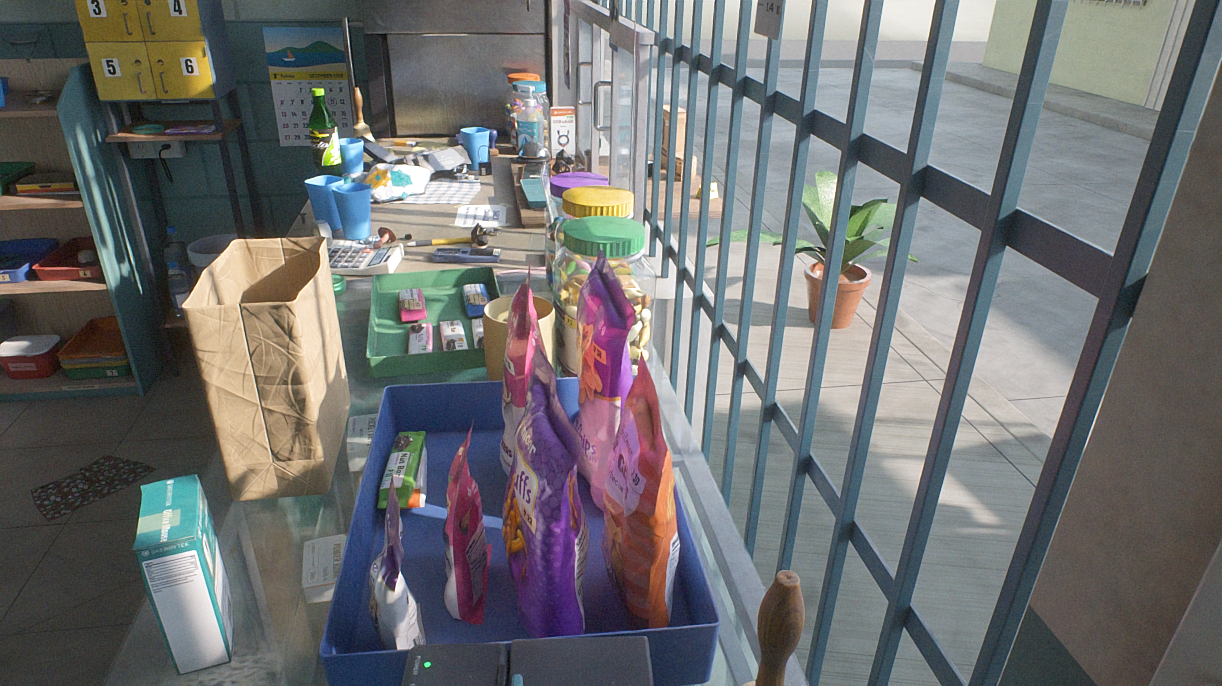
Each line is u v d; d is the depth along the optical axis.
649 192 1.755
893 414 2.731
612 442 0.680
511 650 0.480
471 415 0.824
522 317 0.659
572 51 2.231
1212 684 0.196
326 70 2.707
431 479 0.759
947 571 2.044
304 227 1.595
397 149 2.197
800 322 3.384
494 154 2.146
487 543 0.680
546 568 0.524
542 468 0.502
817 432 2.621
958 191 0.519
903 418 2.709
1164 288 0.258
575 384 0.823
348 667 0.502
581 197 0.971
